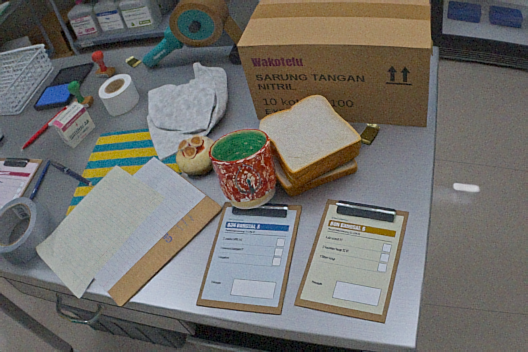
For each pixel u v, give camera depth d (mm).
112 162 792
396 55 634
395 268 620
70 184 782
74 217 737
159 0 2361
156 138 801
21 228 746
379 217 654
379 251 635
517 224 1602
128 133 827
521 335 1393
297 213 683
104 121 860
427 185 686
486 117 1883
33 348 1558
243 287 631
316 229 668
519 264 1521
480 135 1834
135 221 708
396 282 613
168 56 946
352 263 631
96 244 696
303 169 644
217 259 658
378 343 574
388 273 617
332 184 706
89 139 839
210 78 826
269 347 1060
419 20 651
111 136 831
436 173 1756
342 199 690
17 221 741
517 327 1409
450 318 1458
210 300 626
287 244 657
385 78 675
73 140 822
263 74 706
